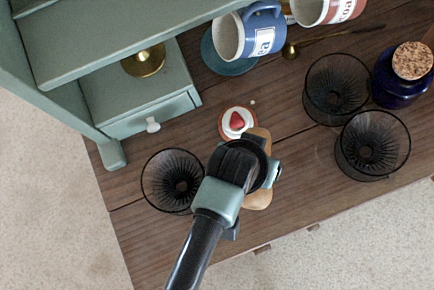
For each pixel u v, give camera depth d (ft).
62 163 6.172
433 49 2.698
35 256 5.960
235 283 5.586
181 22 2.008
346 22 3.051
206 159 2.981
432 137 2.834
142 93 2.700
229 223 1.553
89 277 5.819
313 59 3.028
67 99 2.408
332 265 5.491
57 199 6.079
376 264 5.433
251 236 2.847
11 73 1.829
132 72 2.709
